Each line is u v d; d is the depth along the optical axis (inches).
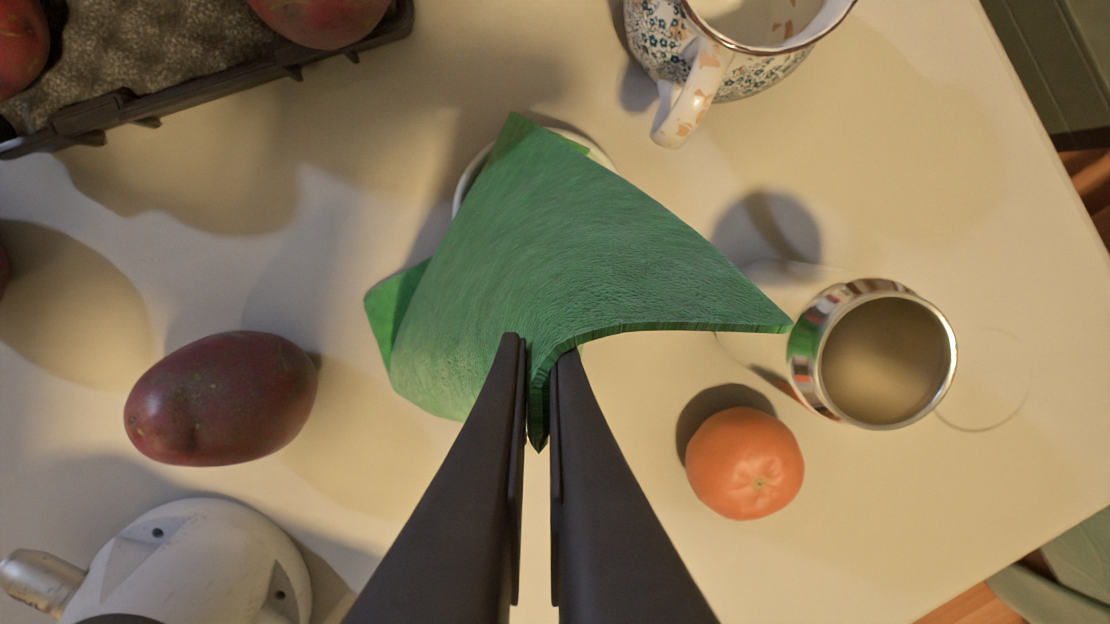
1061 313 14.37
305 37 10.40
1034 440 14.80
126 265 13.62
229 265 13.68
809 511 14.90
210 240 13.59
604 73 13.32
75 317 13.75
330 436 14.30
